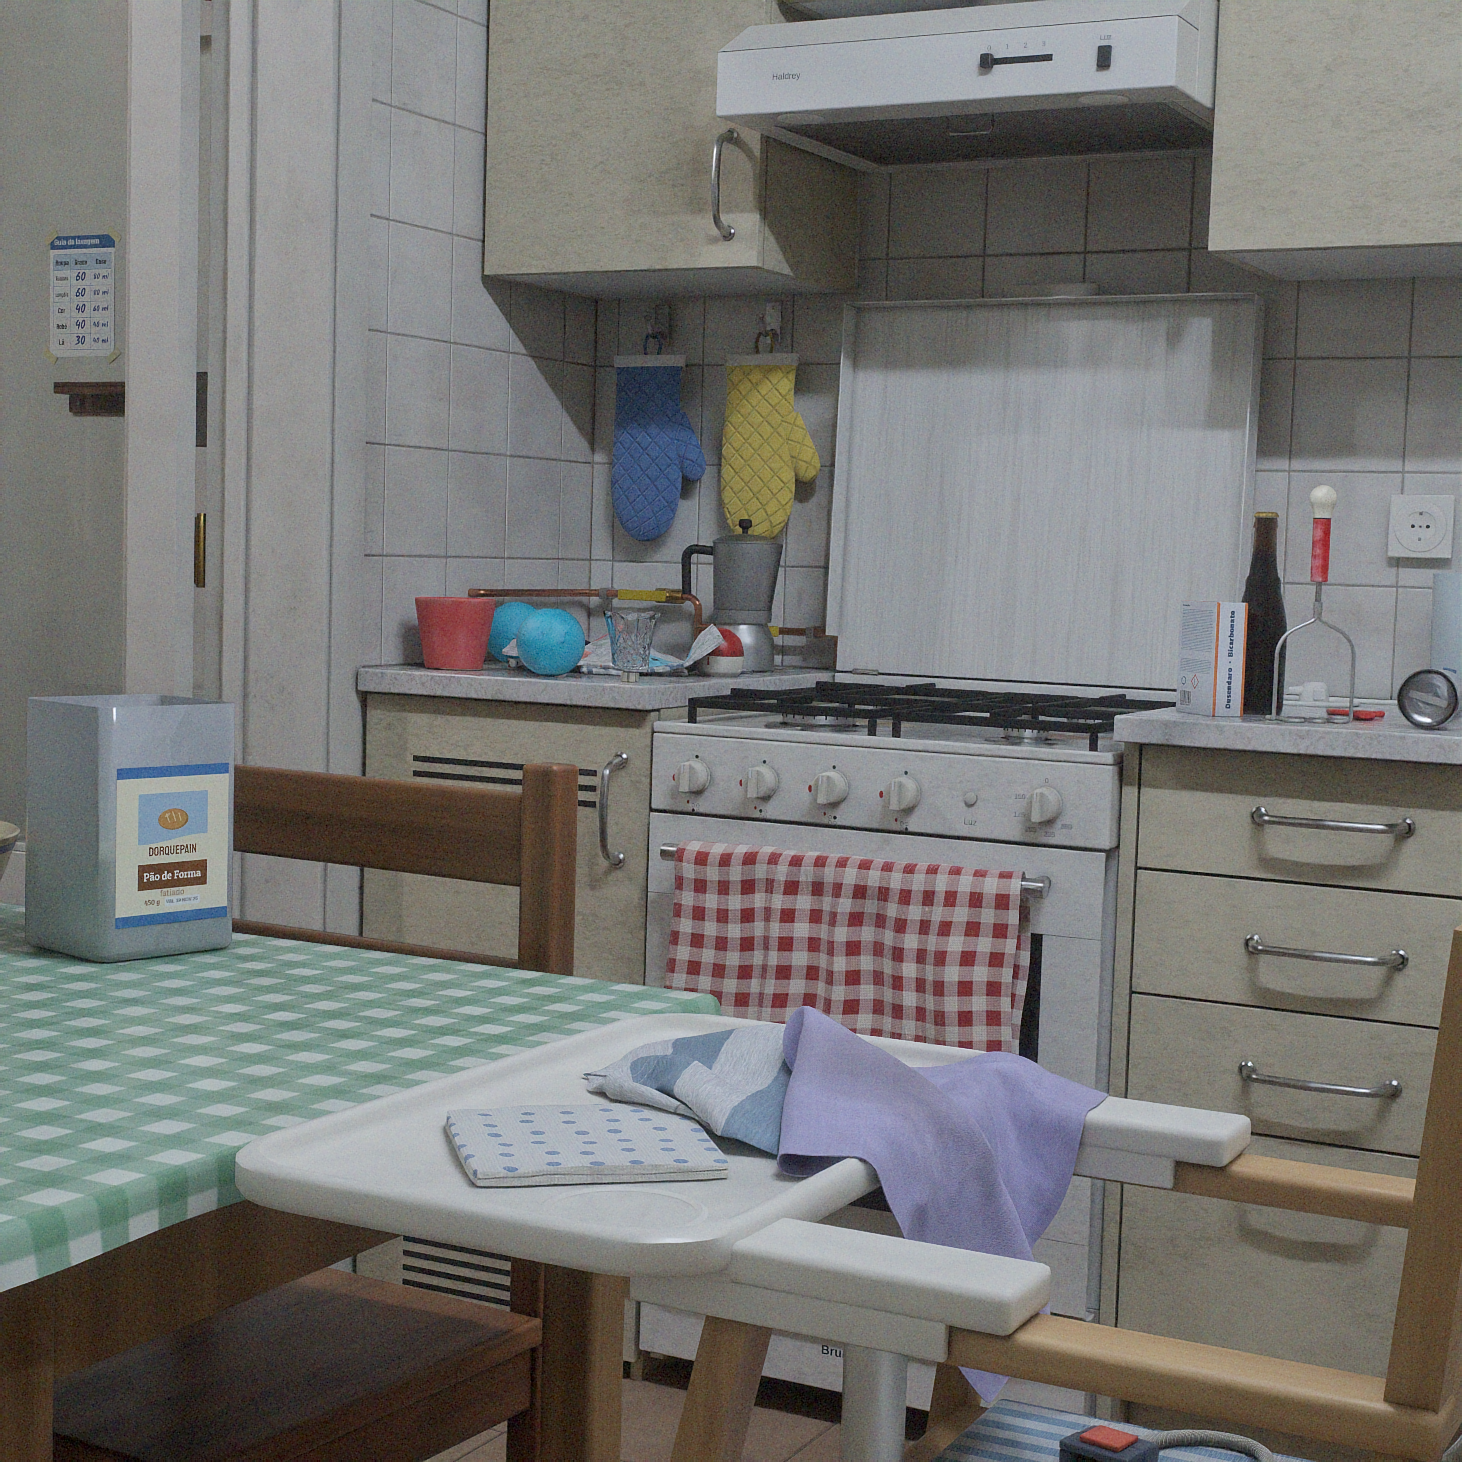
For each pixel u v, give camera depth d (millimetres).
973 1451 1290
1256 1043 2622
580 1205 1151
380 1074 1413
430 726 3096
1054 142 3108
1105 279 3246
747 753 2869
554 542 3561
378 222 3122
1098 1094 1384
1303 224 2787
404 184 3168
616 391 3620
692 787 2878
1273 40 2792
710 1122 1268
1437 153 2711
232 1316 1837
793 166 3198
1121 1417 2765
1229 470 3126
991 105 2846
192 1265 1283
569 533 3598
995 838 2725
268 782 1994
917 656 3334
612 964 2985
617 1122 1278
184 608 3142
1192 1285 2672
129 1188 1157
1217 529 3133
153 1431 1598
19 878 3282
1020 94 2785
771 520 3450
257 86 3073
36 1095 1335
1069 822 2681
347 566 3099
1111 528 3201
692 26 3150
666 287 3405
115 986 1660
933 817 2759
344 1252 1406
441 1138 1272
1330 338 3107
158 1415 1627
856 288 3403
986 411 3285
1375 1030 2560
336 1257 1399
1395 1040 2551
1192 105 2809
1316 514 2608
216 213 3116
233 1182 1225
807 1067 1300
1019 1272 1045
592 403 3634
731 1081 1369
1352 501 3106
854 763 2803
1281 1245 2622
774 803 2856
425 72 3195
